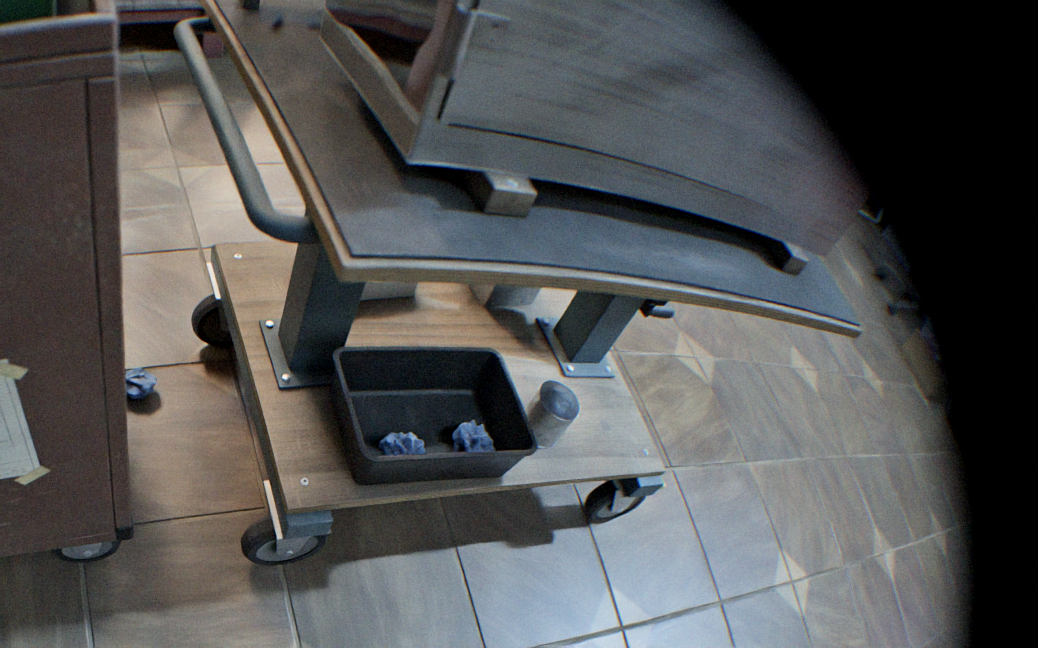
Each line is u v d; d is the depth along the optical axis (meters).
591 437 0.951
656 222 0.509
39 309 0.534
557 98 0.378
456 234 0.466
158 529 1.104
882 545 1.186
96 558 1.068
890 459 1.309
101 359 0.608
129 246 1.328
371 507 1.132
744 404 1.295
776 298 0.496
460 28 0.323
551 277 0.468
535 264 0.464
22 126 0.373
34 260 0.485
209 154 1.458
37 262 0.487
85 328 0.565
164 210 1.373
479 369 0.921
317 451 0.914
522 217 0.483
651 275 0.475
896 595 1.137
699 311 1.400
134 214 1.366
